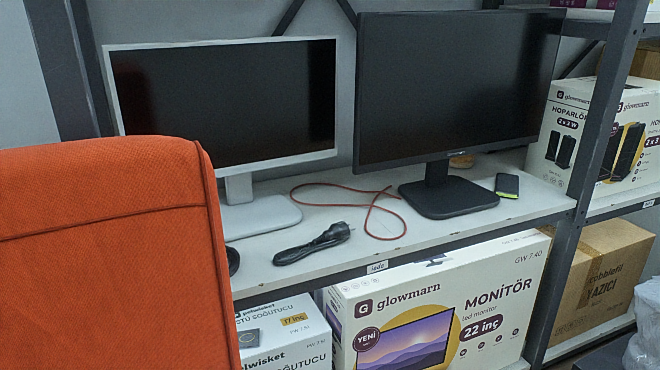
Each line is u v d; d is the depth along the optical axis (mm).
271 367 856
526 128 1011
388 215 931
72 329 479
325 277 772
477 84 898
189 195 502
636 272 1331
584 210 1018
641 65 1229
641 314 1051
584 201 1004
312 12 1001
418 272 931
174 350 547
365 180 1096
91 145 450
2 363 456
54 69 475
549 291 1121
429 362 1053
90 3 819
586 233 1295
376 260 806
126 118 727
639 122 1047
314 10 1001
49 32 460
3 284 435
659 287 1053
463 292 998
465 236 885
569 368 1339
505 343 1166
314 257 787
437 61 834
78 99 496
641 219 1490
